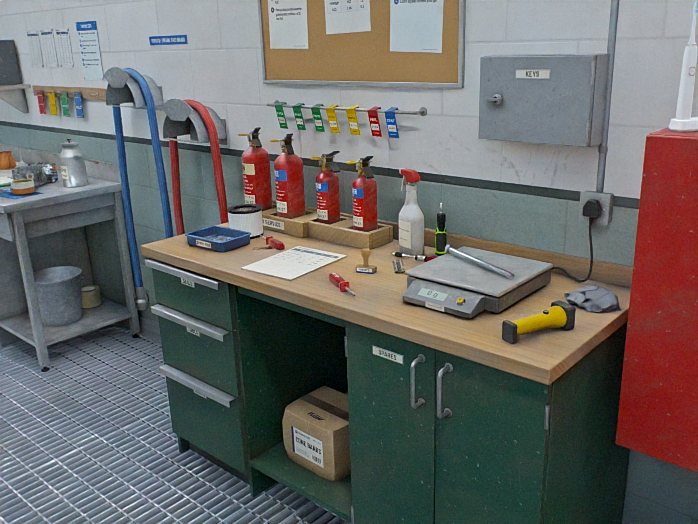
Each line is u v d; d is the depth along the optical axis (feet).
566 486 5.689
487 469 5.633
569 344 5.286
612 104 6.153
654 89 5.885
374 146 8.120
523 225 7.060
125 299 13.233
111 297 13.603
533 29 6.466
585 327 5.580
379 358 6.152
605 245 6.527
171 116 9.839
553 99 6.128
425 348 5.753
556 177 6.686
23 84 13.616
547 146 6.667
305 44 8.388
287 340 8.247
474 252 6.881
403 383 6.029
